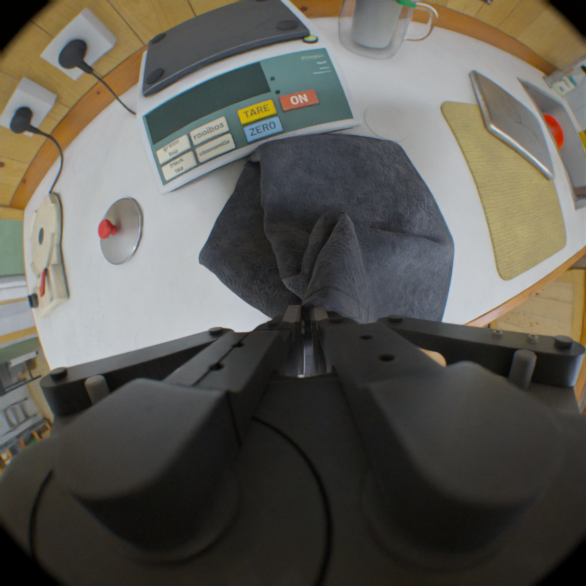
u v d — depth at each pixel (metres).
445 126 0.182
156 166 0.164
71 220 0.216
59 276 0.211
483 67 0.150
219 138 0.159
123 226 0.201
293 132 0.166
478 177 0.184
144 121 0.138
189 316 0.222
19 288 0.545
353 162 0.175
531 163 0.165
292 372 0.064
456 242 0.200
